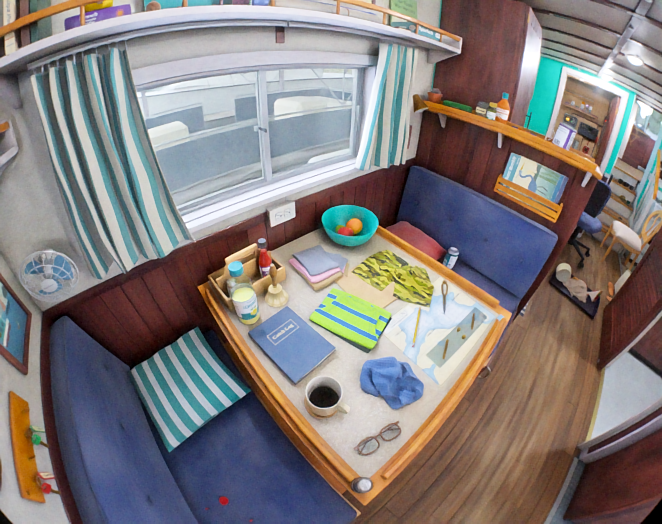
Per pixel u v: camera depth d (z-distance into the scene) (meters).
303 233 1.211
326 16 0.565
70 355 0.478
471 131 1.214
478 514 0.649
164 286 0.836
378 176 1.383
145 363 0.774
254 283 0.864
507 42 0.901
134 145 0.513
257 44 0.659
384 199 1.546
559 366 1.245
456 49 1.013
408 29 0.840
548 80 2.129
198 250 0.869
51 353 0.454
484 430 1.023
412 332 0.788
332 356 0.723
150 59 0.492
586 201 0.850
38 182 0.414
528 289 1.132
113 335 0.748
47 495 0.132
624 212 2.252
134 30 0.378
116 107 0.459
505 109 1.009
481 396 1.193
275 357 0.694
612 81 1.483
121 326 0.762
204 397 0.705
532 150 0.996
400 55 0.900
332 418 0.571
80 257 0.576
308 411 0.581
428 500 0.767
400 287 0.938
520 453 0.862
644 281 1.024
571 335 1.424
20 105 0.294
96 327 0.686
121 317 0.751
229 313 0.829
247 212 0.949
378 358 0.717
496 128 1.012
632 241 1.710
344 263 1.036
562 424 0.917
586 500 0.413
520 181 1.072
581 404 0.975
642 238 1.836
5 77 0.210
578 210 0.897
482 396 1.192
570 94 2.954
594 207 1.714
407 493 0.812
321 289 0.935
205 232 0.864
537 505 0.579
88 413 0.392
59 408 0.342
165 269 0.812
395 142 1.164
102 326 0.703
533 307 1.694
